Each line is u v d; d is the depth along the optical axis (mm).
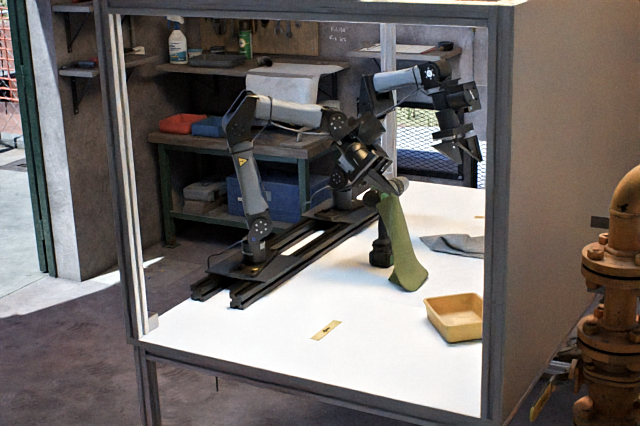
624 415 1893
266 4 1872
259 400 3637
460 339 2220
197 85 5399
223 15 1925
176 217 5184
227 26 5176
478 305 2343
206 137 4946
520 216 1822
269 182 4936
